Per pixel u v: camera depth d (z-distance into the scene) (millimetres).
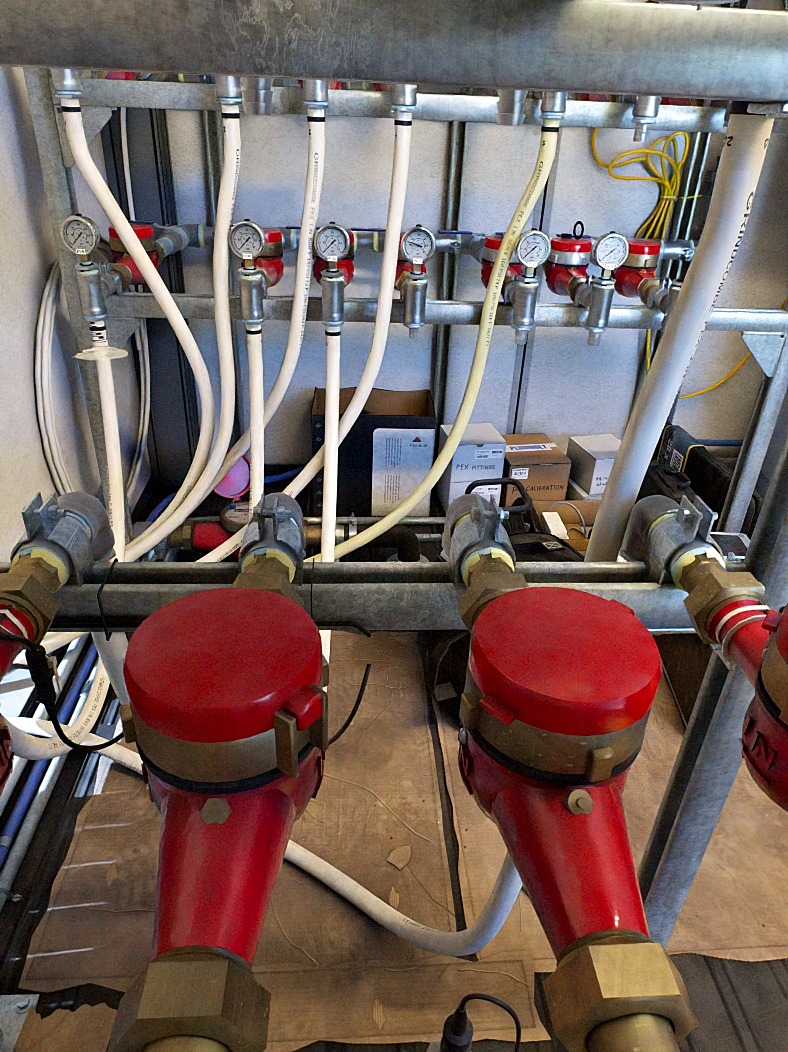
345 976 1027
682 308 544
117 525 1457
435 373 2256
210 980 261
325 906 1121
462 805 1295
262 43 375
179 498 1589
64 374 1583
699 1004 1019
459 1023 720
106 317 1380
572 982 276
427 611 572
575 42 383
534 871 323
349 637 1694
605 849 317
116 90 1253
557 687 322
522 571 596
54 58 372
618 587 573
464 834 1243
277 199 1990
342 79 390
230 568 578
